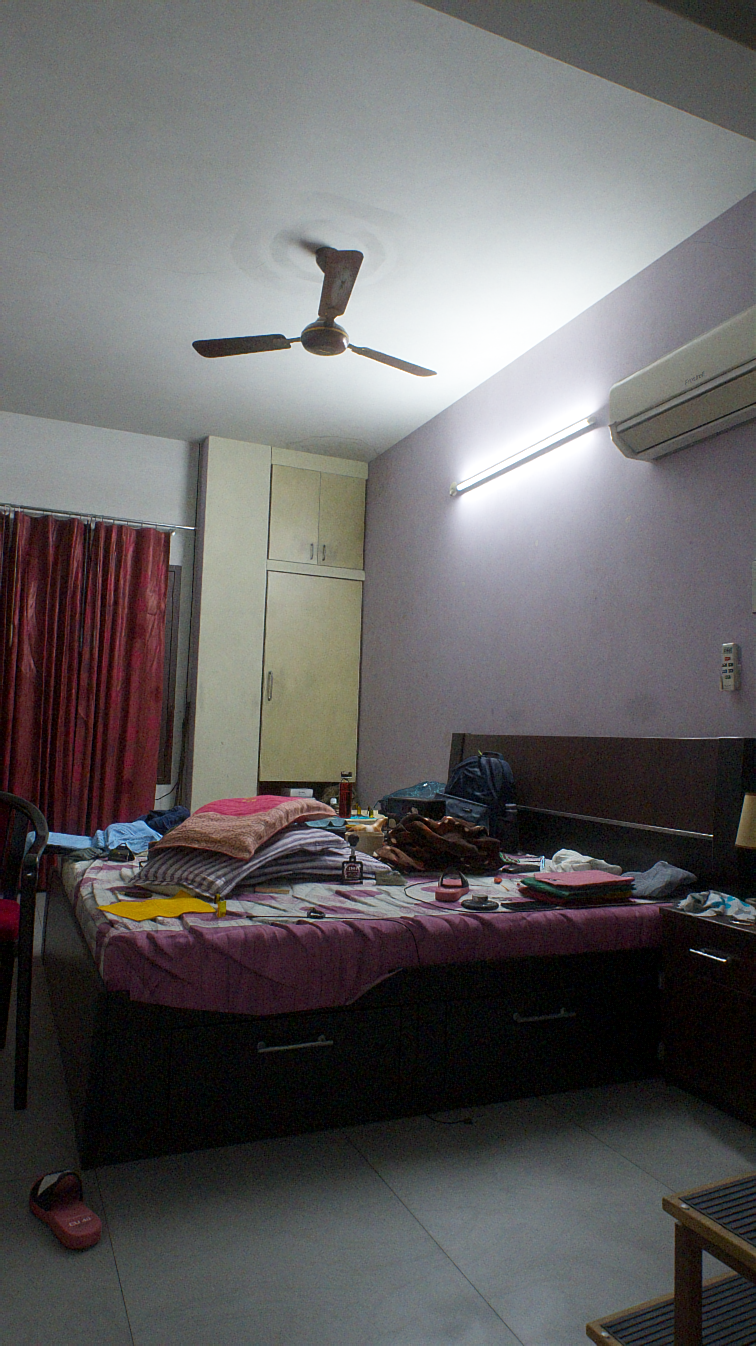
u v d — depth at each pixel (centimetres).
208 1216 177.8
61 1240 166.8
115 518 545.1
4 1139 208.0
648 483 341.7
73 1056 228.8
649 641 335.5
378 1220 178.4
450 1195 189.2
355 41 242.1
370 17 233.8
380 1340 142.9
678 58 203.0
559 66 248.6
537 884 276.3
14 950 227.5
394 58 247.7
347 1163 201.8
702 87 211.7
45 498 542.5
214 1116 206.5
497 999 239.1
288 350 438.1
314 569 591.3
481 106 265.3
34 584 524.9
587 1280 160.7
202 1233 171.7
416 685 520.6
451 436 498.8
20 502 536.5
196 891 253.4
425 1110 229.8
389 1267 162.7
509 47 242.4
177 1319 146.4
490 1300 154.1
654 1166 205.3
